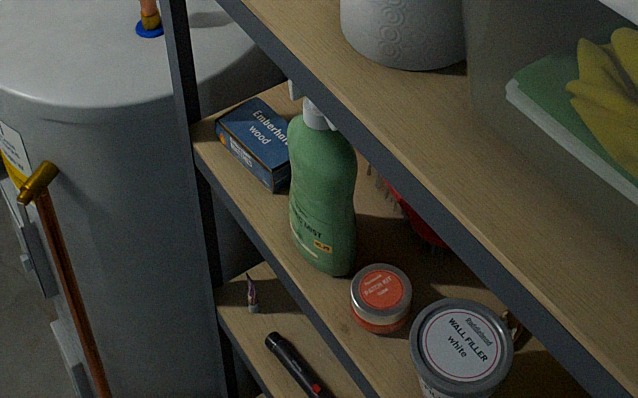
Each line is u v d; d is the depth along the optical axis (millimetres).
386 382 773
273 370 1139
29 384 2013
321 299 841
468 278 860
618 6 394
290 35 667
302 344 1169
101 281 1306
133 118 1091
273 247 890
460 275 863
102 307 1353
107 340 1415
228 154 994
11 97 1096
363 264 873
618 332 464
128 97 1080
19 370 2041
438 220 556
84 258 1279
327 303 837
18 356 2070
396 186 590
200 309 1376
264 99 1068
